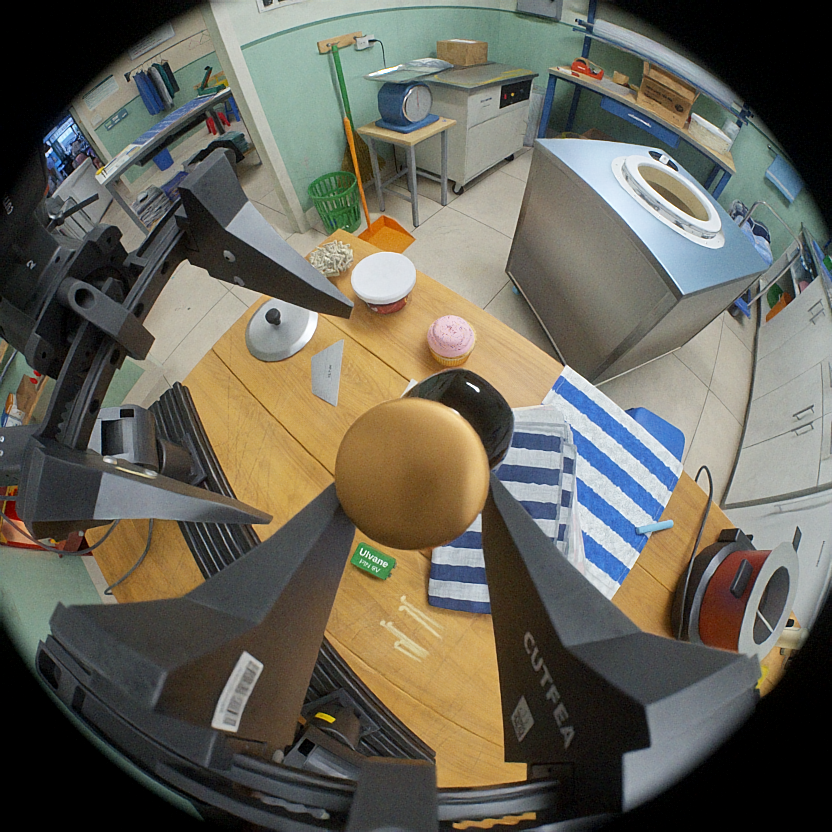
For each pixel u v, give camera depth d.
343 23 0.707
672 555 0.312
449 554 0.320
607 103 0.989
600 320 0.875
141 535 0.367
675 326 0.781
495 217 1.612
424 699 0.289
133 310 0.088
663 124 0.847
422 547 0.061
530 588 0.054
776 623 0.137
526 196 0.934
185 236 0.100
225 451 0.398
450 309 0.437
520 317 1.398
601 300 0.832
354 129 1.286
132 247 1.926
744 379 1.218
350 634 0.321
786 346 0.862
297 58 0.776
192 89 1.900
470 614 0.320
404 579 0.338
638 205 0.612
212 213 0.086
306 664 0.060
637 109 0.885
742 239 0.586
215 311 1.550
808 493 0.474
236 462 0.392
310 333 0.437
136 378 1.315
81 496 0.061
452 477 0.060
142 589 0.340
